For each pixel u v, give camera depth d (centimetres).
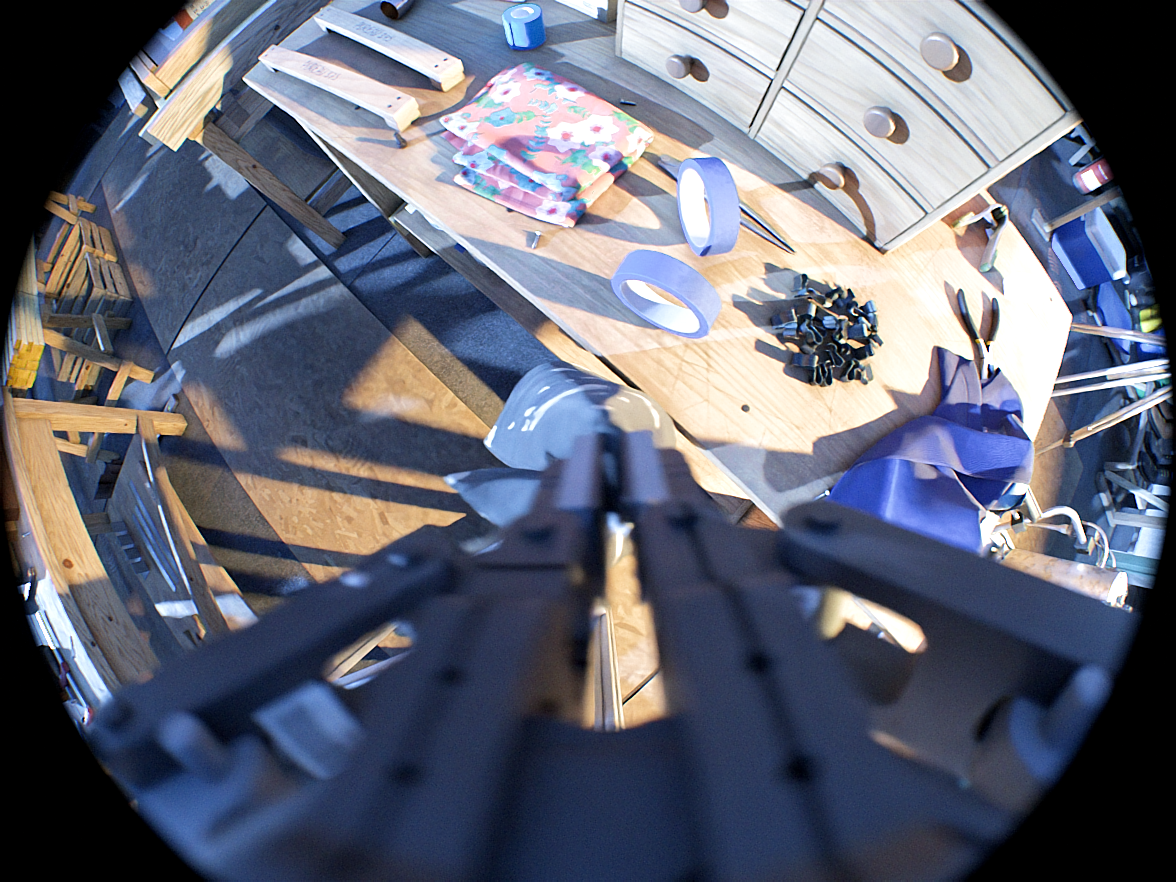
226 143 63.8
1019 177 124.6
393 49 38.0
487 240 40.2
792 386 39.1
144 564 103.5
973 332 38.1
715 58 32.4
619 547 31.1
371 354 125.7
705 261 39.7
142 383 129.3
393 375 125.3
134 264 131.2
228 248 129.1
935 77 17.8
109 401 111.5
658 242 39.9
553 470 8.9
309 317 126.7
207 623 77.3
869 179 32.3
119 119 139.5
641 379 39.4
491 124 39.1
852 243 39.5
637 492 6.6
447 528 123.3
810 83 27.7
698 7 25.3
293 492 124.7
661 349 39.5
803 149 35.7
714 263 39.7
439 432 124.4
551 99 38.8
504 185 40.1
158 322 129.1
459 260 95.6
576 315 39.8
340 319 126.4
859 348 37.8
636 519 6.4
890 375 38.9
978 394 37.1
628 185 40.2
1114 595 47.1
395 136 38.6
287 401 125.9
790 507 5.3
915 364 38.9
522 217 40.3
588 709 5.0
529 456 25.9
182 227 130.7
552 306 39.8
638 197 40.1
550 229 40.1
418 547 5.3
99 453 116.5
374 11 42.5
